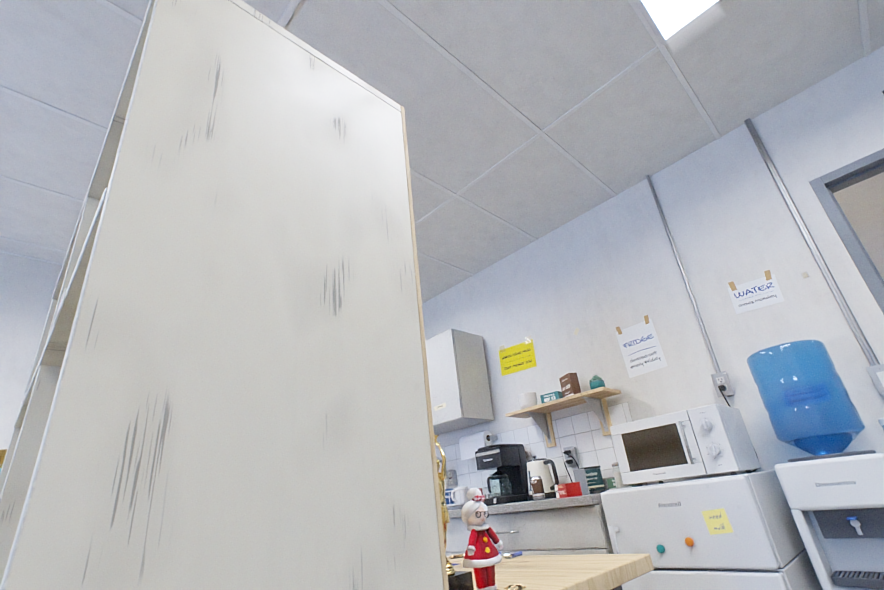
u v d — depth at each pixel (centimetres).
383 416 55.2
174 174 47.3
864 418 175.8
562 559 95.0
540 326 297.5
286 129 61.2
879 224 475.3
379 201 69.6
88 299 37.8
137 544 34.2
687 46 186.1
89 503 33.2
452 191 257.2
